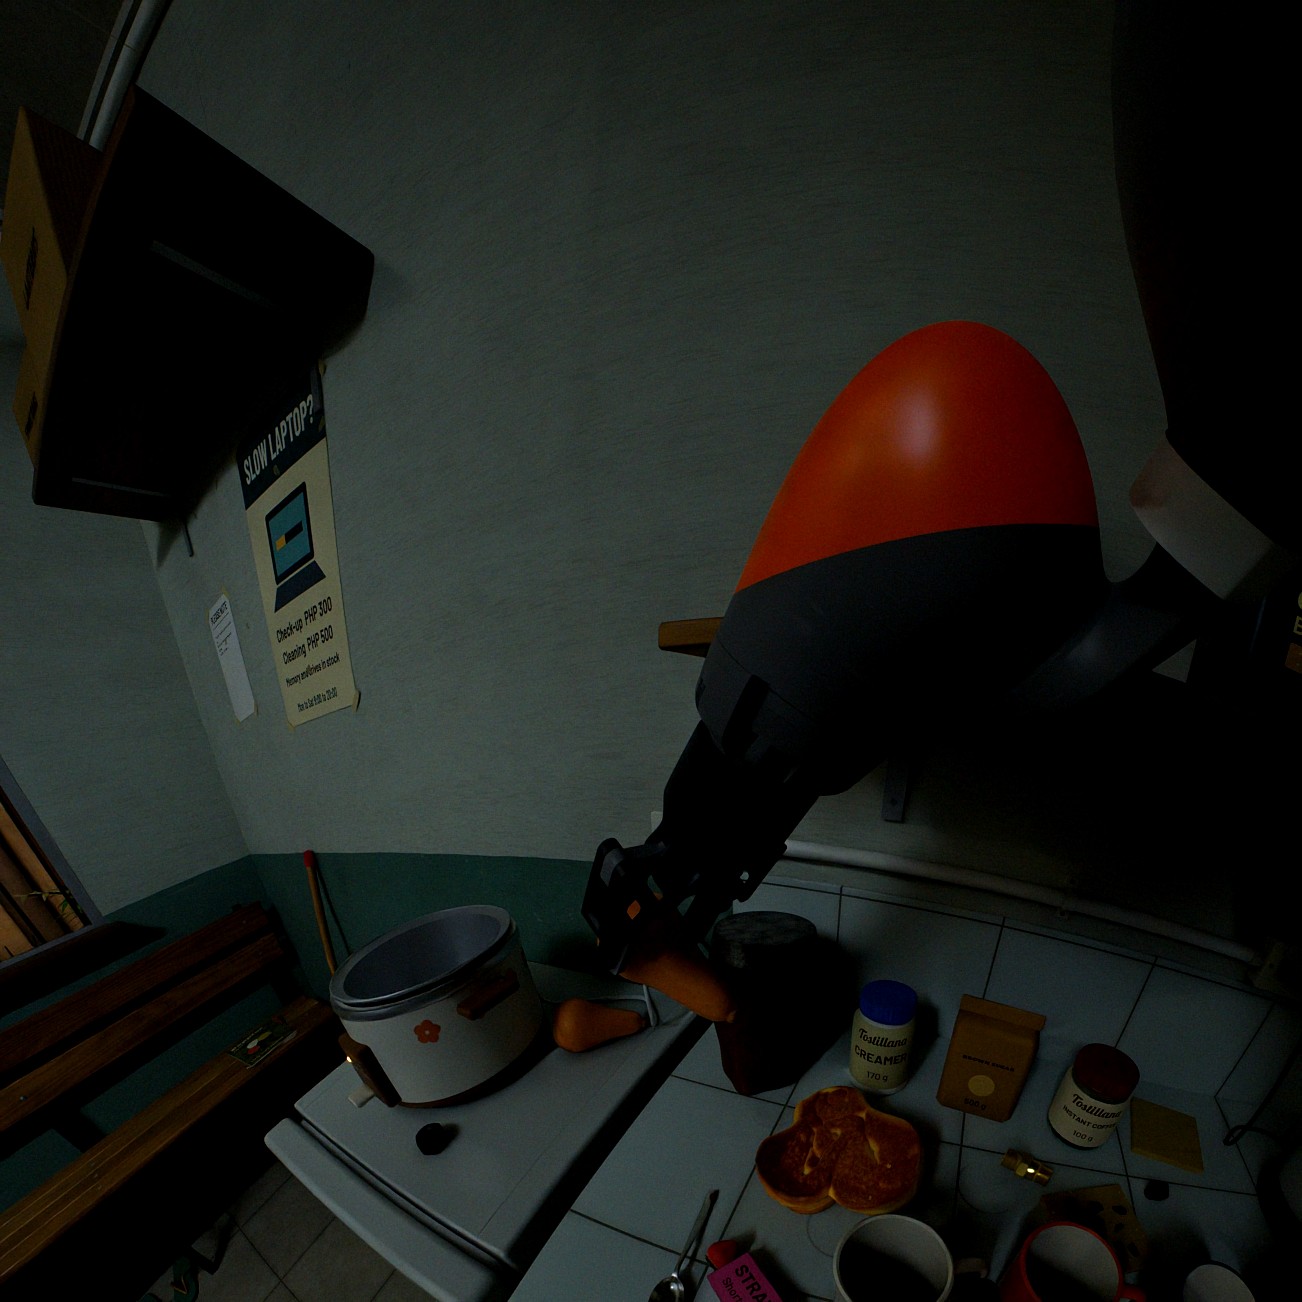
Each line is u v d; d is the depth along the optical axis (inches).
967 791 18.13
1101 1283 12.03
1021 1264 11.37
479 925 18.46
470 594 13.23
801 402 8.65
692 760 7.32
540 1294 11.29
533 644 15.30
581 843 22.10
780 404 8.69
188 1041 22.43
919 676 5.74
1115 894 19.51
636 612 14.54
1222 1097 24.36
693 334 6.35
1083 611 4.94
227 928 25.18
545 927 26.09
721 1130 18.19
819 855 20.07
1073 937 20.68
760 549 4.53
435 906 26.65
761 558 4.57
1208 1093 24.39
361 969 13.76
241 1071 25.76
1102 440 8.44
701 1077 20.40
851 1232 11.59
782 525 4.11
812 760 6.89
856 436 3.05
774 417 9.07
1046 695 5.94
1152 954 20.57
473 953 19.19
